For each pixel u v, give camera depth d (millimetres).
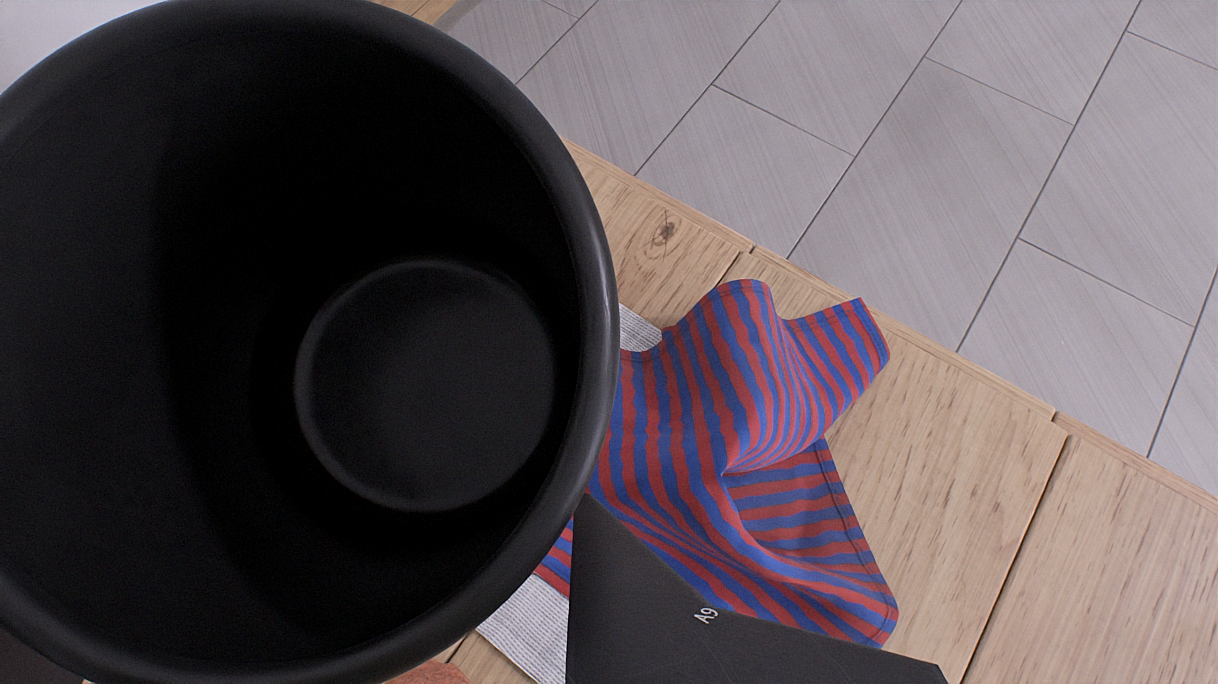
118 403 115
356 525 169
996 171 1346
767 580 297
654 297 367
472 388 179
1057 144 1375
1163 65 1463
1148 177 1344
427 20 1498
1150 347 1196
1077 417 1143
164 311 127
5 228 89
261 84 100
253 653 84
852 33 1493
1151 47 1484
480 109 88
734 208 1306
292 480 167
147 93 93
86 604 83
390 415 178
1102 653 298
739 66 1452
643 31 1490
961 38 1491
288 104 107
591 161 436
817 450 331
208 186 118
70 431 102
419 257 182
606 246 84
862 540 316
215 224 128
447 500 177
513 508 166
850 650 78
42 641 77
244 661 81
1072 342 1199
